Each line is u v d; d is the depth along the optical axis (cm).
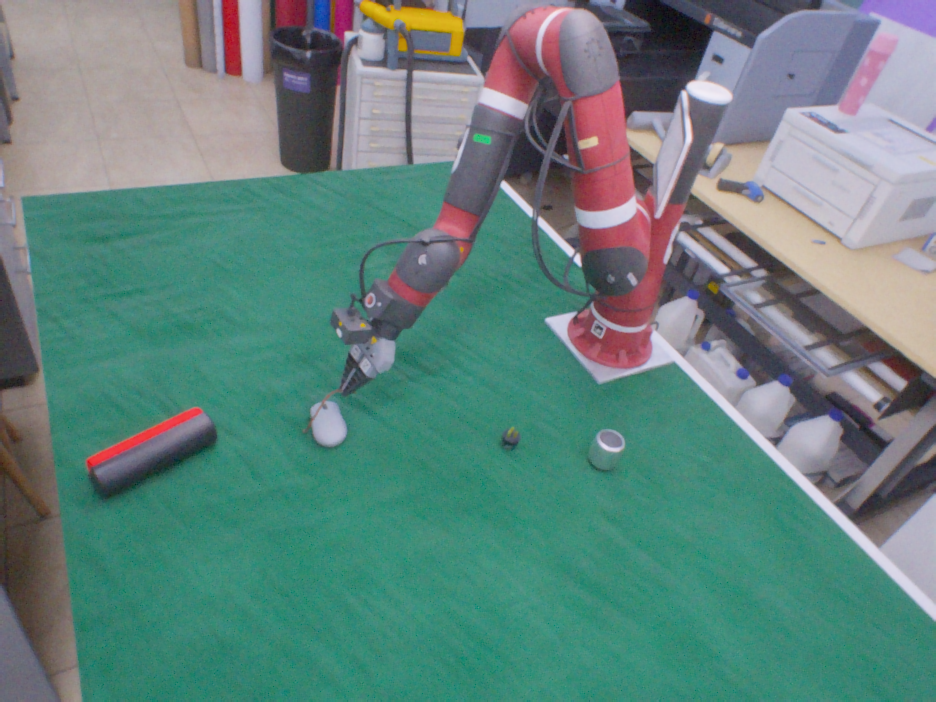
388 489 123.3
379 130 278.5
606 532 124.0
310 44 336.5
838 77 272.7
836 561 127.7
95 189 312.5
